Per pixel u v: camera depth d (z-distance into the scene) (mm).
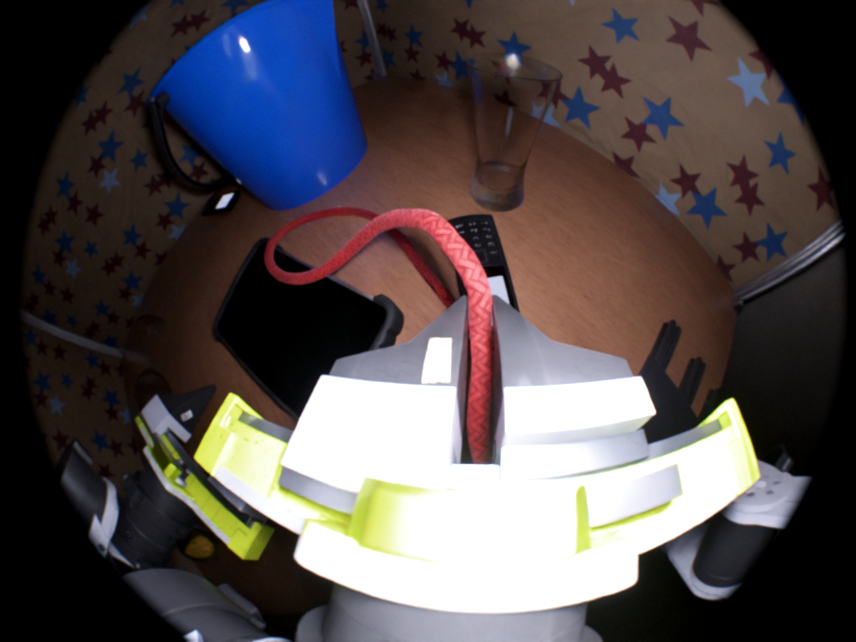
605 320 203
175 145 215
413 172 289
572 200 252
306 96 165
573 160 277
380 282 240
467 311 102
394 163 299
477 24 208
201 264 297
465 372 86
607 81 170
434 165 289
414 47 324
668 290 201
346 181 299
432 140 310
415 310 227
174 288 295
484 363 102
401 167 295
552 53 189
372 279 243
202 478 86
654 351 177
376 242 257
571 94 232
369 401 52
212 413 209
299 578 126
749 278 139
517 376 55
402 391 53
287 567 132
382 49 369
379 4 228
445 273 236
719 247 179
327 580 129
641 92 144
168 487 53
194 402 134
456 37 255
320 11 89
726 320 171
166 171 233
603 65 153
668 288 202
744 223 116
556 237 237
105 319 203
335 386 56
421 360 64
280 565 133
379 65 413
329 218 278
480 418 98
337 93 196
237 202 334
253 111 138
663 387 149
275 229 288
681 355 175
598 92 196
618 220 238
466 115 331
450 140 307
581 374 51
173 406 112
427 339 75
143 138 134
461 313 91
